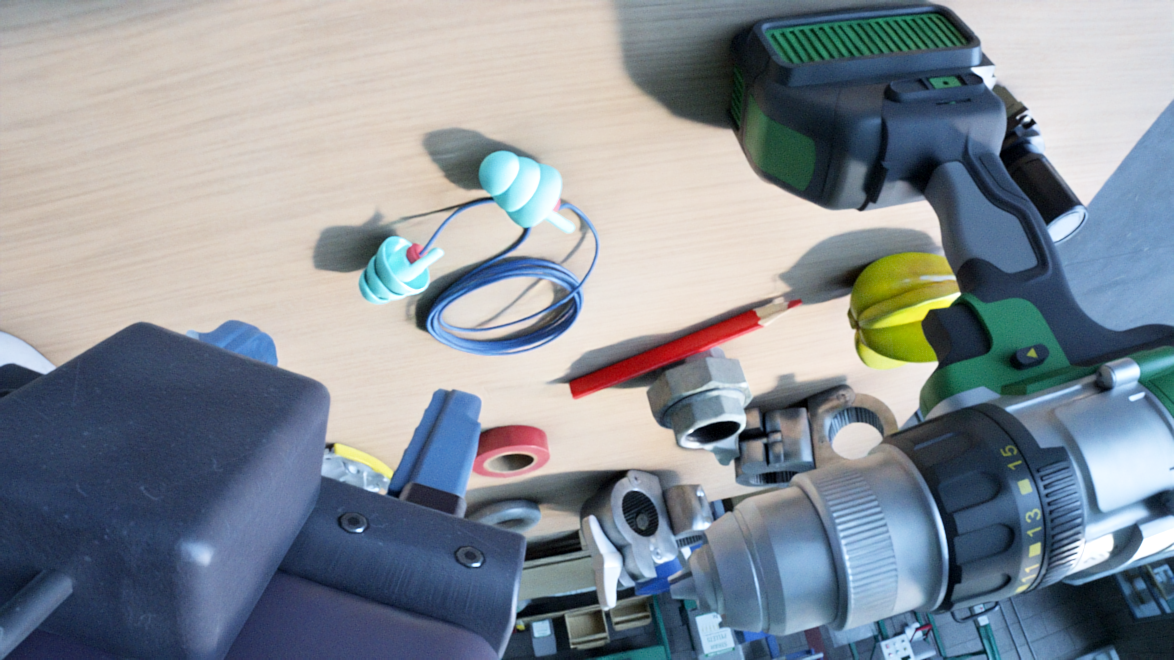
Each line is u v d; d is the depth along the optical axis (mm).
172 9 185
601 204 318
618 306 397
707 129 288
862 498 148
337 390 415
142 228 261
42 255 257
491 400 468
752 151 257
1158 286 2733
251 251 291
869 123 213
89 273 274
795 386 559
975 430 151
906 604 145
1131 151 1734
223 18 193
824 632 5863
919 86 216
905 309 373
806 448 545
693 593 157
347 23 208
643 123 278
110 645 52
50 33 179
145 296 298
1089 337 175
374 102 240
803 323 464
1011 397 164
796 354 505
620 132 280
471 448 126
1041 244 194
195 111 220
